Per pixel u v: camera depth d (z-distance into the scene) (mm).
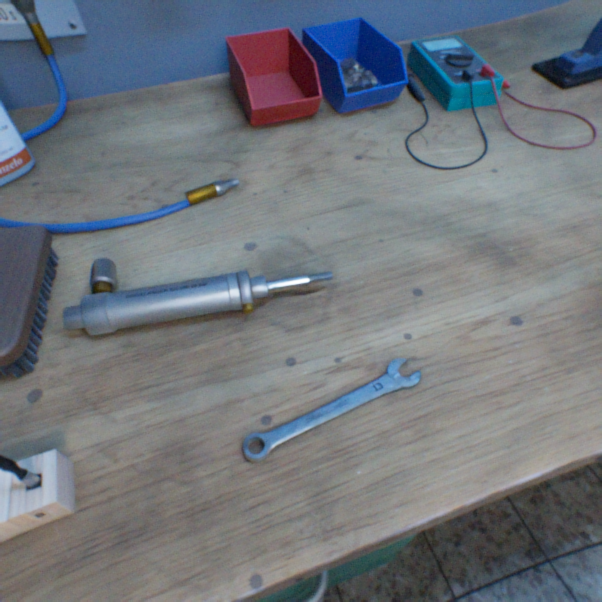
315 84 662
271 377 417
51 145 662
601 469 1229
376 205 565
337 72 657
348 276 493
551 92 724
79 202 580
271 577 319
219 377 418
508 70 774
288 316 460
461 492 351
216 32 776
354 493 353
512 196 569
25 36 688
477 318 454
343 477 360
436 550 1114
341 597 1058
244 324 455
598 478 1215
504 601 1054
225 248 524
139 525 342
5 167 590
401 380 406
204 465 369
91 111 719
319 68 709
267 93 726
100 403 405
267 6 772
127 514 347
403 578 1079
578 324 447
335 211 560
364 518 341
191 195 561
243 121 693
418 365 422
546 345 433
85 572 325
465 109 700
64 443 383
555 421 385
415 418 390
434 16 885
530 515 1159
